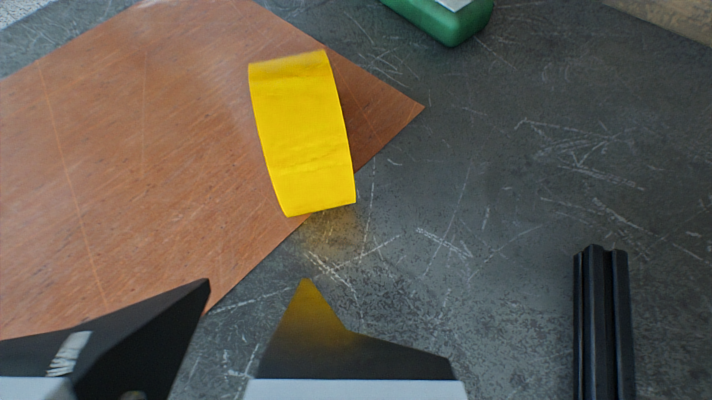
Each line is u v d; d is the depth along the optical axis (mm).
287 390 62
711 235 226
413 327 210
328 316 92
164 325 98
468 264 225
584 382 185
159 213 251
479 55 308
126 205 256
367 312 215
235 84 305
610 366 180
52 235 247
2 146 286
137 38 338
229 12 350
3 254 243
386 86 295
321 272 227
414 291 219
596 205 239
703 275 215
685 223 230
